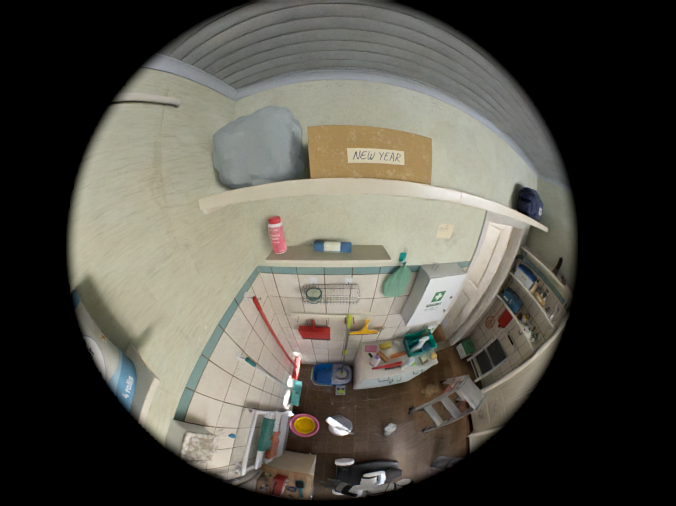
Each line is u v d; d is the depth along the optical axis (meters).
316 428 0.740
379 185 0.331
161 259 0.239
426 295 0.686
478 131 0.319
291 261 0.624
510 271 0.712
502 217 0.501
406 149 0.301
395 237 0.686
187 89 0.134
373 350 1.056
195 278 0.371
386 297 0.882
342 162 0.338
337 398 1.143
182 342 0.250
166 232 0.258
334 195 0.619
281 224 0.632
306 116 0.459
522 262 0.567
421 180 0.336
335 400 1.119
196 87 0.161
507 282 0.787
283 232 0.719
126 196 0.107
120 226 0.101
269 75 0.299
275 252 0.671
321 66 0.281
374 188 0.336
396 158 0.317
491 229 0.956
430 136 0.431
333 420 0.568
